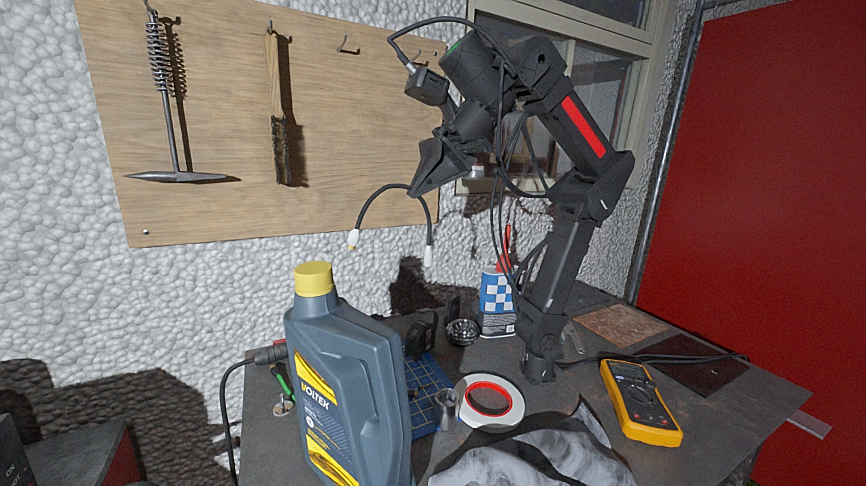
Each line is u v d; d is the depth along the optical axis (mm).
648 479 464
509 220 1078
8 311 575
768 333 992
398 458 346
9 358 592
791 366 954
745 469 707
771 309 981
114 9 525
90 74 532
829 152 855
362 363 367
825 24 842
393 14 741
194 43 581
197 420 776
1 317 573
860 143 809
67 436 629
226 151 646
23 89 515
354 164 772
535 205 1116
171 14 558
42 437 645
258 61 632
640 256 1304
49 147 545
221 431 810
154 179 576
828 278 875
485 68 419
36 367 613
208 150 632
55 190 562
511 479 408
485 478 408
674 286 1213
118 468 629
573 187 573
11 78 506
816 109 868
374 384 322
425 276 979
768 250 976
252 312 770
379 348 309
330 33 677
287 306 806
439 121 845
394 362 322
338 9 688
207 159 635
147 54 557
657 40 1230
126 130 570
